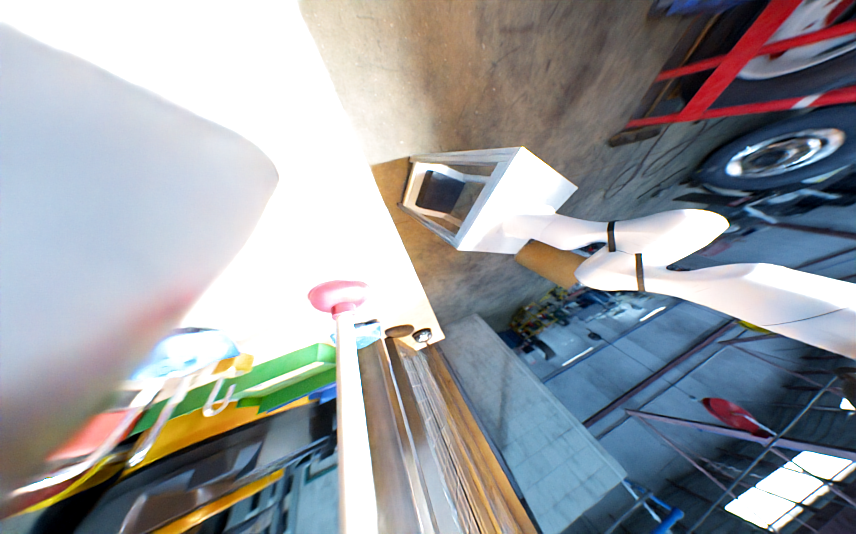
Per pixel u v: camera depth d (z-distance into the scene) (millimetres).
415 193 1005
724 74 1001
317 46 591
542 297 5739
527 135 1142
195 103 104
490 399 2617
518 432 2290
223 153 61
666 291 308
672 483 6162
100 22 80
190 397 316
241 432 699
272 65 105
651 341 10055
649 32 960
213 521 1180
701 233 276
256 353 324
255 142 121
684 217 285
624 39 938
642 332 10525
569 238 418
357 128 789
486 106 923
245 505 2111
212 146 56
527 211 512
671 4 837
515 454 2139
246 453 666
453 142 995
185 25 86
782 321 223
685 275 284
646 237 315
